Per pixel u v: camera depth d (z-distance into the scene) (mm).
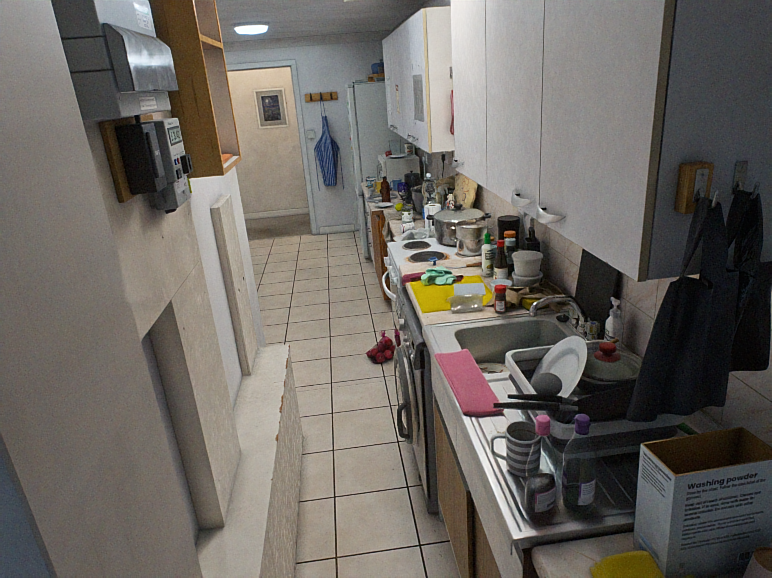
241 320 2364
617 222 1062
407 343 2150
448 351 1780
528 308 2017
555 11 1234
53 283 583
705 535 917
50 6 643
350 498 2452
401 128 4019
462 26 2033
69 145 652
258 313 3075
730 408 1255
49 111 614
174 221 1435
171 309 1351
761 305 1029
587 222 1190
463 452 1561
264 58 6126
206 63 1800
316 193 6720
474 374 1610
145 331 1147
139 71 935
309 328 4225
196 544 1549
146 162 1097
